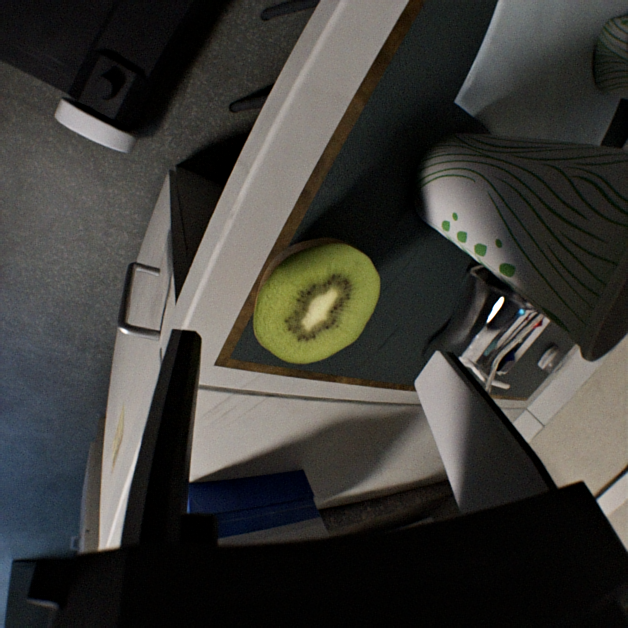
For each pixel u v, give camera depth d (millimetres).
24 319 896
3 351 918
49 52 471
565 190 83
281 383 204
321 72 111
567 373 457
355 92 120
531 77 142
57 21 445
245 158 137
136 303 537
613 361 411
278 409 219
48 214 773
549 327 337
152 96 722
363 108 125
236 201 131
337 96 119
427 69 123
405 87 125
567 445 437
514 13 117
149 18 495
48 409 1114
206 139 835
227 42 710
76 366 1065
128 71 523
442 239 186
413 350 240
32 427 1129
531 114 156
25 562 1691
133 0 465
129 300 291
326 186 140
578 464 414
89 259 889
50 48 468
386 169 146
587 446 411
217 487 239
